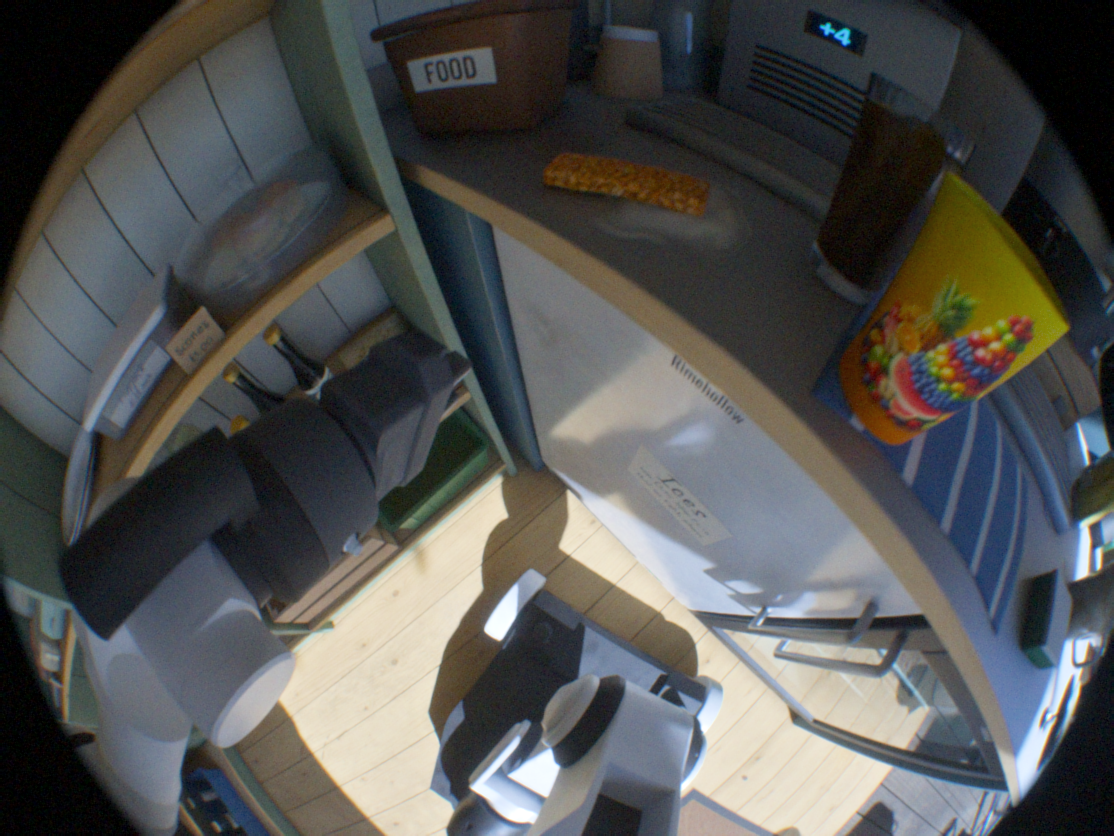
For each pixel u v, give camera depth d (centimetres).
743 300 18.5
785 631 32.8
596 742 30.2
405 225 32.3
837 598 27.1
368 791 66.6
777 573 34.6
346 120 21.0
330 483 14.6
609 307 29.0
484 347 62.8
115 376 17.0
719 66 38.3
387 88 36.1
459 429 100.3
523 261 34.2
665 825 19.8
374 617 92.0
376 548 77.0
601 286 21.7
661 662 73.0
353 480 15.8
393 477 22.9
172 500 7.1
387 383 19.4
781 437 17.7
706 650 87.0
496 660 73.6
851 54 15.0
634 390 35.1
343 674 83.9
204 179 24.5
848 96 20.5
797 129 30.1
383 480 21.5
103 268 16.4
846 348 17.1
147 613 6.0
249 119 23.4
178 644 6.3
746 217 22.2
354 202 32.1
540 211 22.1
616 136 28.1
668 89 38.7
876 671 20.4
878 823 42.5
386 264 48.7
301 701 78.2
